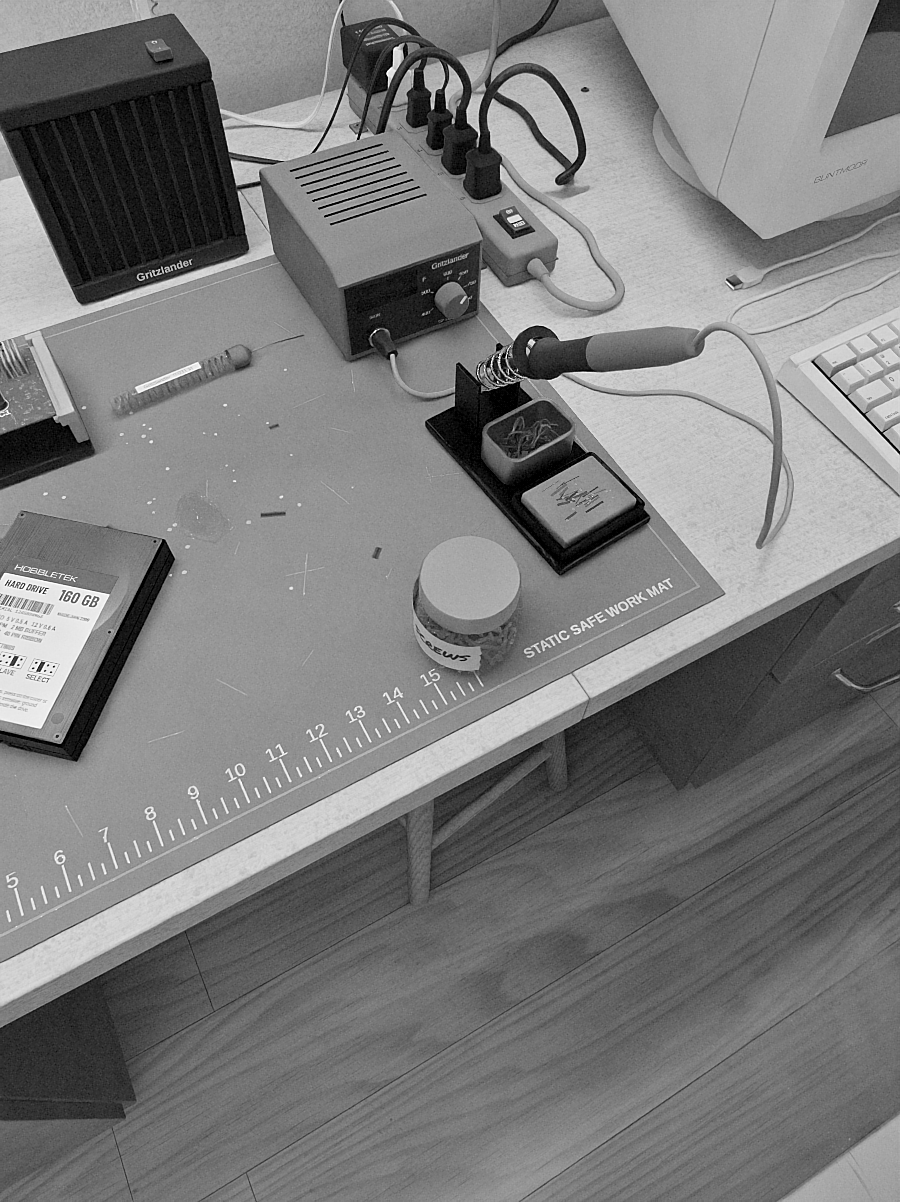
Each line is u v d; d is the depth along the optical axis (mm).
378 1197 987
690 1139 1021
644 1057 1066
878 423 607
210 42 819
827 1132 1027
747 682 953
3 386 589
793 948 1136
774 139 618
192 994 1097
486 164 697
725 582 561
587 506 559
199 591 550
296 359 663
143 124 613
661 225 761
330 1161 1005
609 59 911
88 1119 872
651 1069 1059
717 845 1207
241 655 526
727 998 1103
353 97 831
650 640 537
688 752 1161
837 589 759
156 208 665
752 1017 1092
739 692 977
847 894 1174
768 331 688
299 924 1144
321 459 609
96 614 510
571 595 552
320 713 506
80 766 487
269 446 615
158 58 587
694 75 670
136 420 627
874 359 633
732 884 1179
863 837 1216
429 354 667
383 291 619
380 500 591
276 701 510
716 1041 1077
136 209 658
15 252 729
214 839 466
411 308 646
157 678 517
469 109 856
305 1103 1035
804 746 1288
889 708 1323
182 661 523
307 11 840
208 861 461
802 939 1142
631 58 913
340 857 1191
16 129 573
